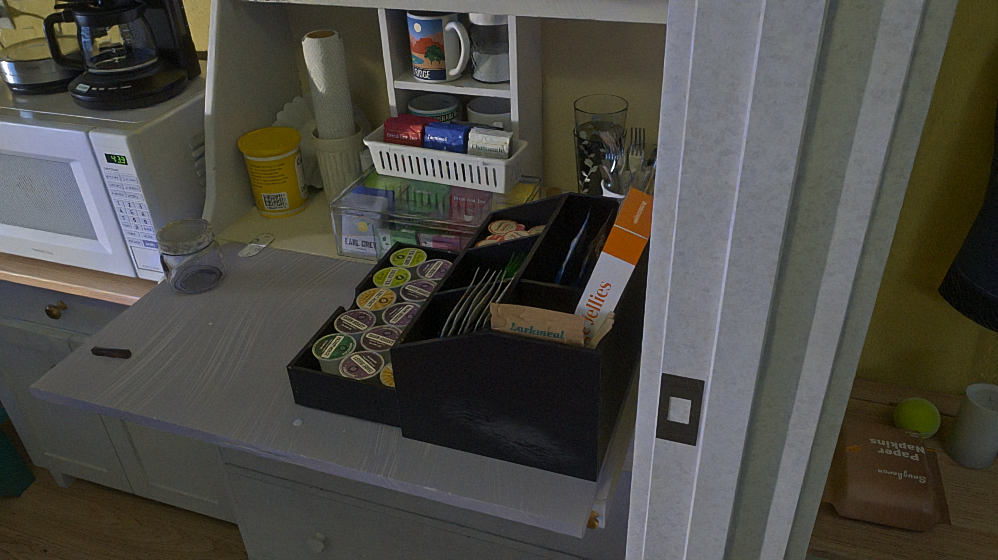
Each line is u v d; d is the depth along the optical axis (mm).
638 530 730
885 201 490
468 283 993
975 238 1107
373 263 1194
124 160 1188
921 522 1079
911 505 1074
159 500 1684
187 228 1128
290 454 871
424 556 1343
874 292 525
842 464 1135
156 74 1270
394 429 894
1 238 1398
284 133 1310
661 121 511
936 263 1243
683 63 486
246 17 1270
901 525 1093
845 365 562
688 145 508
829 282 526
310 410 926
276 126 1333
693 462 655
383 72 1370
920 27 432
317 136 1330
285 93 1402
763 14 442
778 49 449
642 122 1261
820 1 428
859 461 1128
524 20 1148
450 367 797
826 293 532
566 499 800
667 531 710
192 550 1690
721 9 457
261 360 1008
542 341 743
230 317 1090
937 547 1086
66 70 1316
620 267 697
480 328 794
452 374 802
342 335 949
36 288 1450
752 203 504
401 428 875
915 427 1222
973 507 1140
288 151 1275
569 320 729
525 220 1034
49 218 1344
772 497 646
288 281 1161
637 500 709
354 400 890
